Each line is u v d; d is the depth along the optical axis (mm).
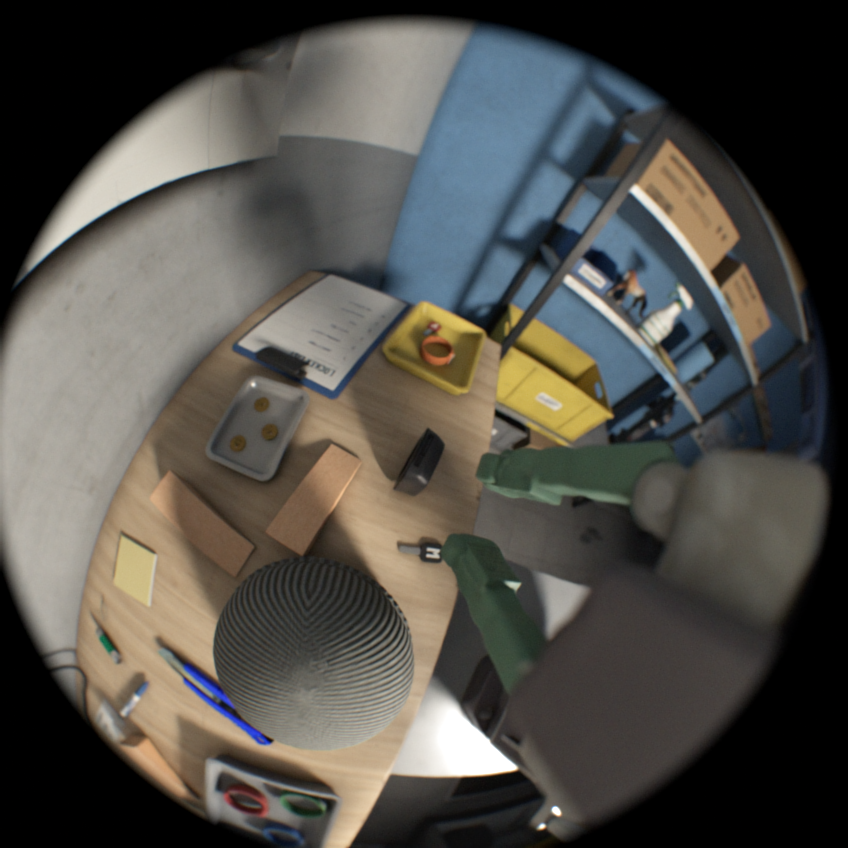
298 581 155
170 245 141
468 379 407
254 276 331
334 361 377
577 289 511
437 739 229
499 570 101
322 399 347
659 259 492
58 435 79
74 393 94
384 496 313
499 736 187
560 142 320
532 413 1019
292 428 297
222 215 183
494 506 1396
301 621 123
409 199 706
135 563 162
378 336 431
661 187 173
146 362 196
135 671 89
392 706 112
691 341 656
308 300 428
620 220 467
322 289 454
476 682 286
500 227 716
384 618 159
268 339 361
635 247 520
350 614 142
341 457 311
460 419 402
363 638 131
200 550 212
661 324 499
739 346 291
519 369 851
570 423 984
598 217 320
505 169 497
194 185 109
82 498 121
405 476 263
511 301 993
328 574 177
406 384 402
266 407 310
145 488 209
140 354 181
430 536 307
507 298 948
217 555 209
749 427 667
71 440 100
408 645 161
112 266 82
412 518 311
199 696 116
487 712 235
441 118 365
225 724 112
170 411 262
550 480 85
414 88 194
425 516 317
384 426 357
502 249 797
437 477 346
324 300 439
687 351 583
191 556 204
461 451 376
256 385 316
